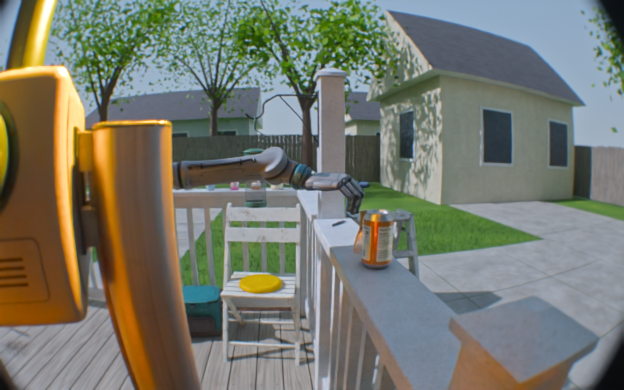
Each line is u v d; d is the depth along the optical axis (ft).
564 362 0.475
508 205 21.427
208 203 6.773
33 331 4.710
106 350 4.929
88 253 1.122
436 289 8.284
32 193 0.636
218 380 4.663
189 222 6.793
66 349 4.537
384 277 2.022
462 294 7.753
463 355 0.770
